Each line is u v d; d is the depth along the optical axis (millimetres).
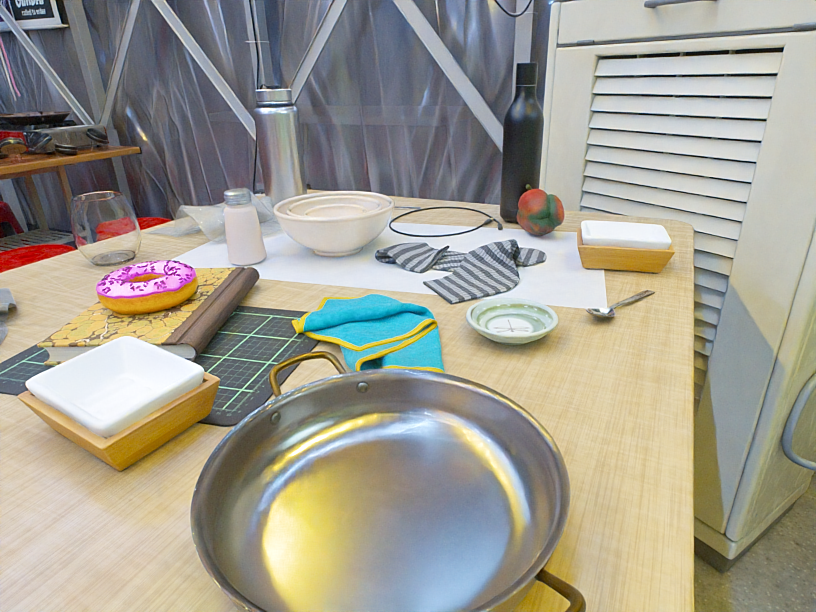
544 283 696
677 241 847
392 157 3426
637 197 1062
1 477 382
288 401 388
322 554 312
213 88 3849
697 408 1071
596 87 1079
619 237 707
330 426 410
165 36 3861
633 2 965
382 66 3222
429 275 734
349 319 574
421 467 378
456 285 684
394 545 316
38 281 753
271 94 1042
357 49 3251
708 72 893
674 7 908
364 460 386
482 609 231
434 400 416
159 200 2916
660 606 278
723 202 933
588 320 592
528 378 485
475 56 2962
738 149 889
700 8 875
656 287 675
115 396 432
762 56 829
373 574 299
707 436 1059
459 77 1588
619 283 690
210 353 539
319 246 775
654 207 1044
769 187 856
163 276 618
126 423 369
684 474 367
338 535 324
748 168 885
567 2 1079
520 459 364
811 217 818
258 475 363
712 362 1011
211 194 3379
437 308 633
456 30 2953
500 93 2978
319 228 743
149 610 284
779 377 916
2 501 360
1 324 619
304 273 754
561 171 1197
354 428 414
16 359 538
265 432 375
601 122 1090
